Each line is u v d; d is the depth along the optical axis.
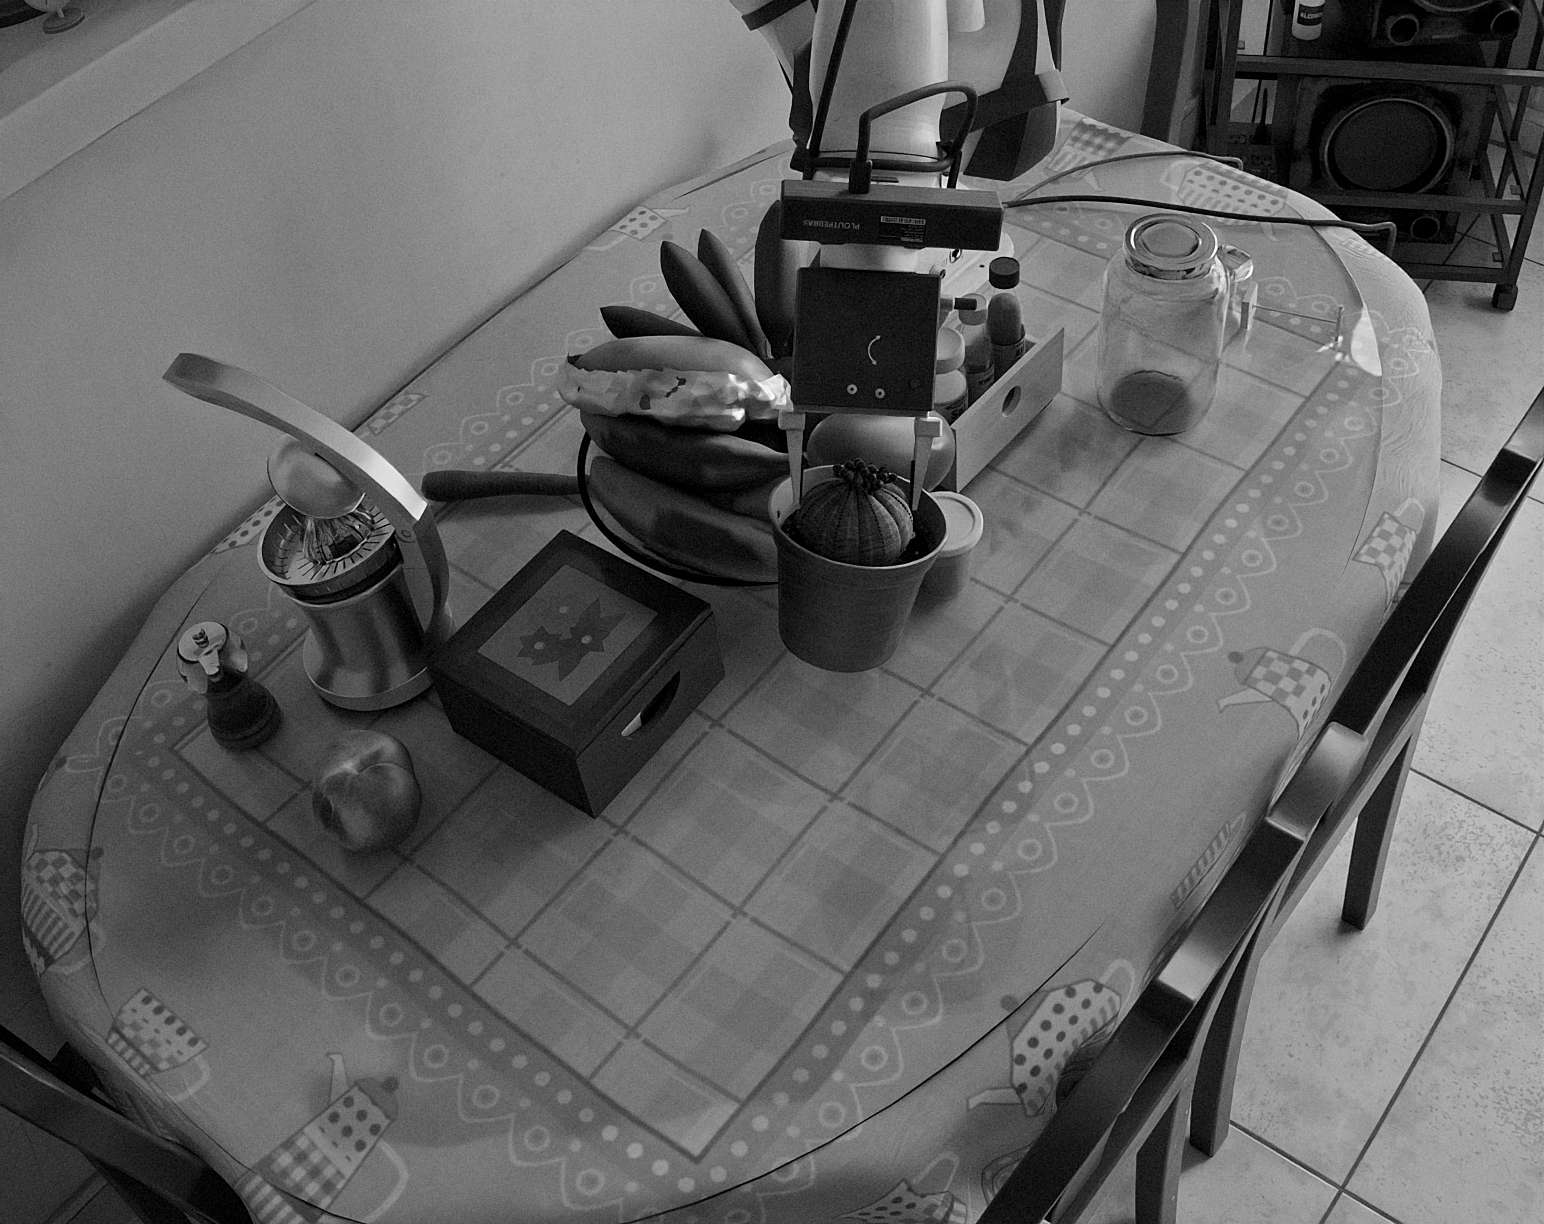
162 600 1.430
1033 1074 1.064
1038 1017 1.082
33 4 1.142
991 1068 1.066
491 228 1.629
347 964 1.167
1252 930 1.195
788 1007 1.110
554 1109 1.077
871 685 1.287
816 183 0.894
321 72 1.369
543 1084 1.090
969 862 1.171
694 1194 1.028
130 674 1.376
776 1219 1.036
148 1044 1.132
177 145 1.285
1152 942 1.129
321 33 1.350
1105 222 1.648
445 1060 1.109
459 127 1.531
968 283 1.580
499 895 1.194
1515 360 2.543
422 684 1.304
